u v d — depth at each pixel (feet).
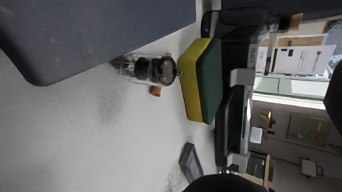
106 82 0.373
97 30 0.170
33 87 0.269
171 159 0.688
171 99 0.621
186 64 0.592
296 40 22.084
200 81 0.605
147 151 0.539
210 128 1.099
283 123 8.834
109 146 0.406
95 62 0.173
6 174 0.268
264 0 0.828
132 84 0.440
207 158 1.130
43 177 0.302
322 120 7.851
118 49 0.194
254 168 6.808
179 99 0.675
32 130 0.277
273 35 25.177
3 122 0.253
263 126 9.380
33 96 0.270
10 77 0.250
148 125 0.523
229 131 1.129
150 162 0.562
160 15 0.250
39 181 0.299
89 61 0.167
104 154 0.397
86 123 0.347
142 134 0.505
